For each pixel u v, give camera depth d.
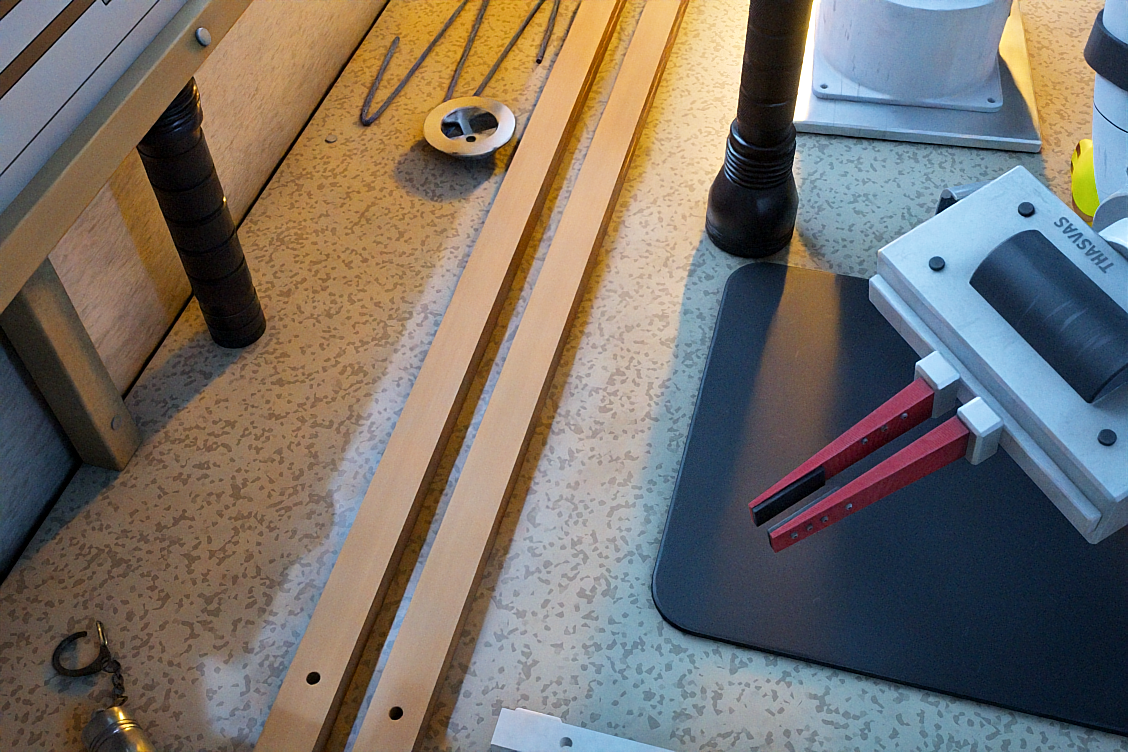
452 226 0.719
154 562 0.564
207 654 0.531
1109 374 0.390
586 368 0.641
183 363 0.649
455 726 0.507
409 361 0.647
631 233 0.712
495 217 0.695
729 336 0.649
